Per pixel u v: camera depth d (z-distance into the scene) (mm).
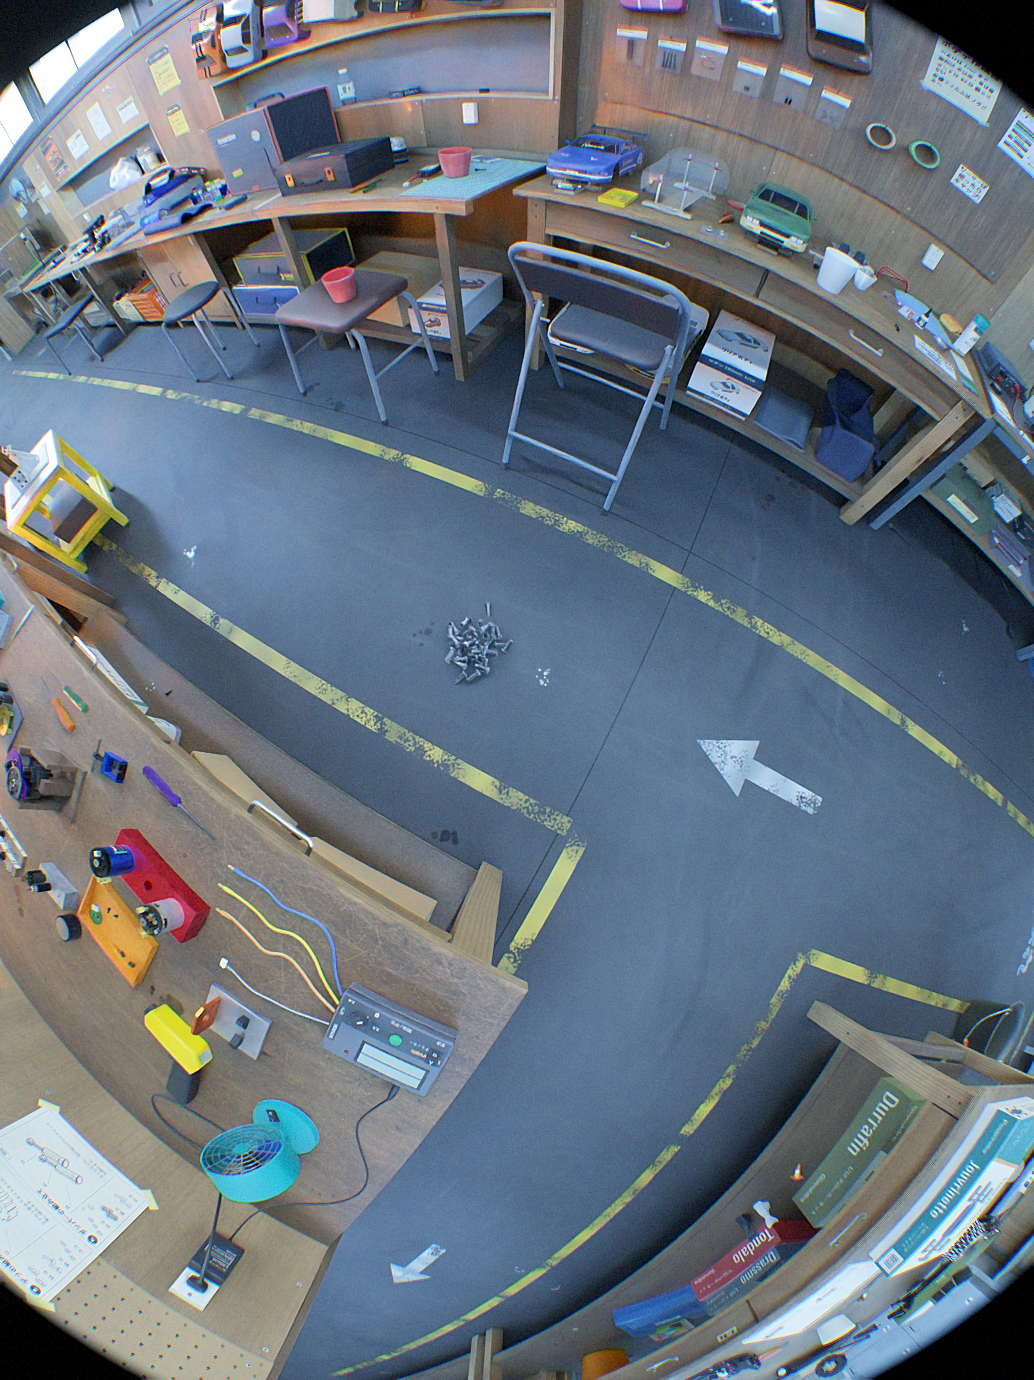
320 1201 317
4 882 407
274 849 433
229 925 413
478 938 576
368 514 1377
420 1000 398
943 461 910
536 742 1212
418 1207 856
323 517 1380
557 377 1396
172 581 1349
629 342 982
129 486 1471
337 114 741
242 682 1261
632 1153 913
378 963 407
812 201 674
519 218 1164
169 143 724
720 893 1109
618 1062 1003
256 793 988
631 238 840
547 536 1346
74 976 382
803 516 1368
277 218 903
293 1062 376
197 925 401
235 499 1415
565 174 723
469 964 407
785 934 1071
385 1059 351
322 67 521
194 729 1069
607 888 1124
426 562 1333
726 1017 1021
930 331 686
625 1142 926
